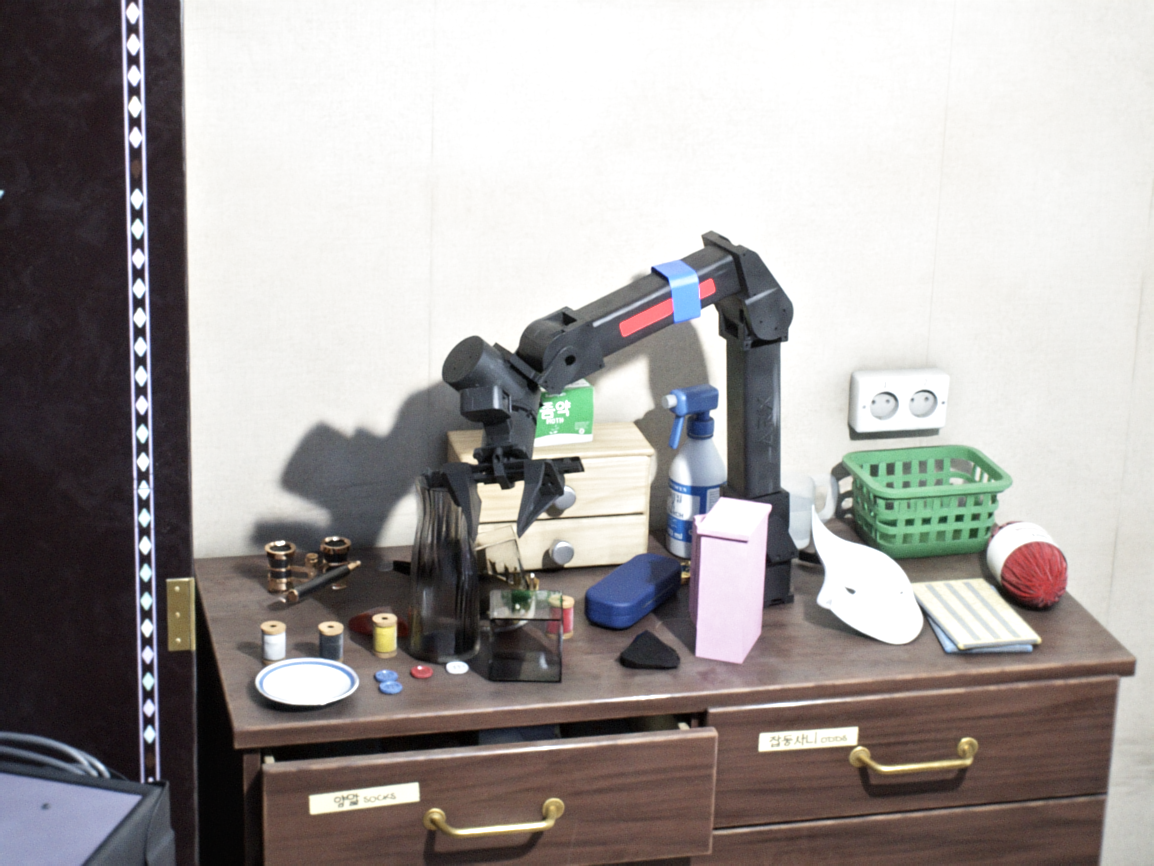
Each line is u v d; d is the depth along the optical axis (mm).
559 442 3059
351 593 2992
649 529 3221
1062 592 2979
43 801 2014
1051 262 3236
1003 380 3273
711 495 3092
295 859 2645
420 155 2999
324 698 2715
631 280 3110
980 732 2858
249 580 3019
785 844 2844
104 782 2037
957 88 3132
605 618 2905
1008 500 3330
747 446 2909
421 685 2763
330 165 2977
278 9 2906
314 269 3012
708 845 2757
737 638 2831
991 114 3153
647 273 3112
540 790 2687
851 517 3267
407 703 2721
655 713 2763
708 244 2866
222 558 3079
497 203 3040
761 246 3136
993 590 3022
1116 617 3425
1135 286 3275
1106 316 3279
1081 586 3397
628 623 2905
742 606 2817
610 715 2751
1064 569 2979
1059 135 3183
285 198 2977
